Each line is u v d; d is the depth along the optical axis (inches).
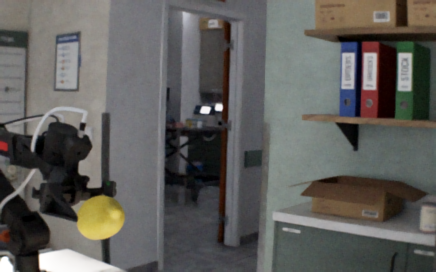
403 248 75.12
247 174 197.80
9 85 165.94
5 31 161.42
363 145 98.41
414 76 80.86
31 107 169.52
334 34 89.17
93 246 151.04
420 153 91.20
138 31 151.85
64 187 37.01
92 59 147.96
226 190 196.33
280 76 109.51
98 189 38.81
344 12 87.70
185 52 330.45
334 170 102.48
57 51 158.66
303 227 86.12
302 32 105.74
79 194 37.46
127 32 148.66
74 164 38.34
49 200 35.90
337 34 88.91
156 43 157.76
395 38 88.62
